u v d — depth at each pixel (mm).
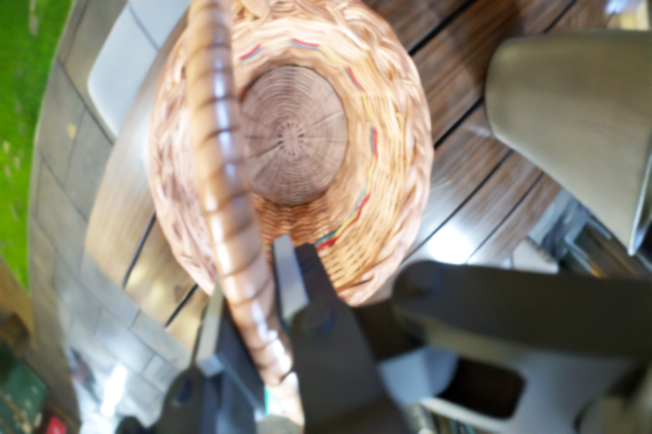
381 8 269
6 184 642
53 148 749
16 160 630
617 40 85
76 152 819
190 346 469
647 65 54
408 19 278
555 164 223
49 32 487
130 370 1616
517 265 934
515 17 279
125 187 302
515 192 434
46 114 655
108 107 447
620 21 254
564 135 183
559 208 1609
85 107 752
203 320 60
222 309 54
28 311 1131
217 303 57
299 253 71
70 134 766
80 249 1048
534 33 291
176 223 175
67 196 890
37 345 1365
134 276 371
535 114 226
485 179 411
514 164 404
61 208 902
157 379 1687
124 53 416
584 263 1495
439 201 408
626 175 103
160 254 363
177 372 1654
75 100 712
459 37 293
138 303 399
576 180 190
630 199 103
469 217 437
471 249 475
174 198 166
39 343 1353
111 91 438
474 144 372
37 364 1543
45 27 458
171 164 160
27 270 964
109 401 1901
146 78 248
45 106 634
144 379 1685
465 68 314
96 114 788
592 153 145
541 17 277
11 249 835
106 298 1242
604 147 126
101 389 1773
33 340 1319
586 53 126
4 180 614
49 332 1299
